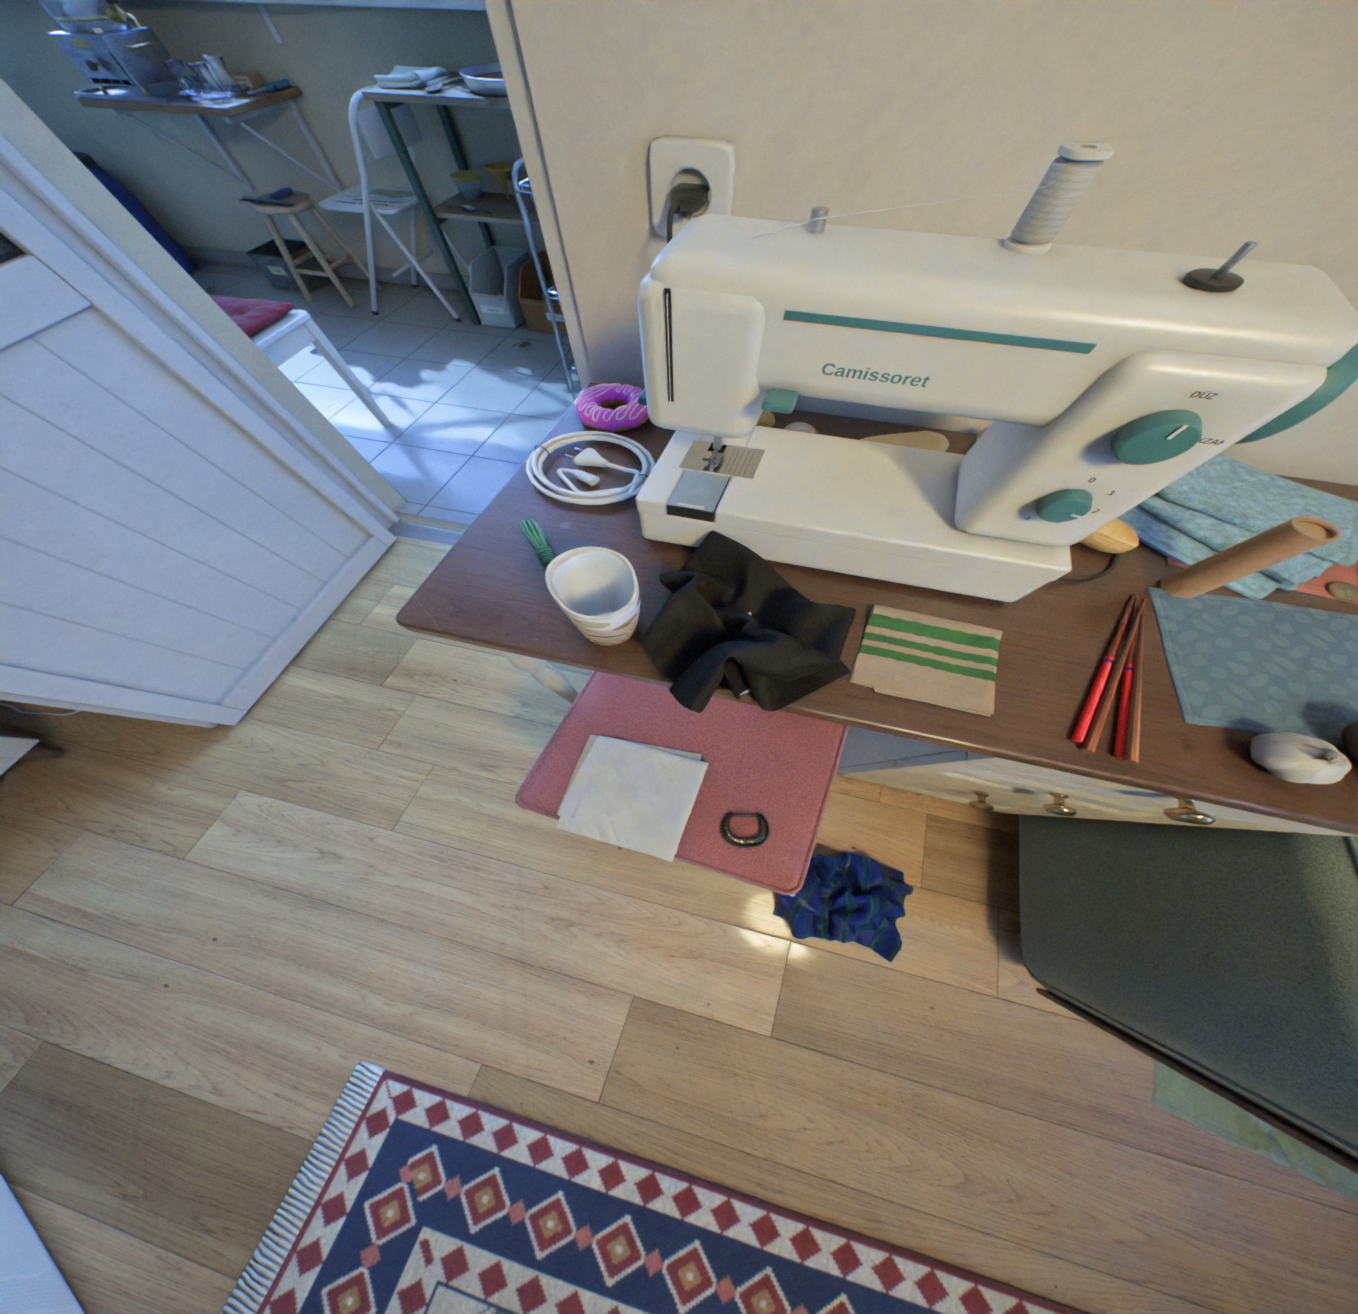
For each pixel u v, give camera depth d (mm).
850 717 403
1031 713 404
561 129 424
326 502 1208
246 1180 745
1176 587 460
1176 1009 568
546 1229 713
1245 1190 737
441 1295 680
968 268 248
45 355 697
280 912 939
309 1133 773
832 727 688
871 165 399
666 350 305
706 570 477
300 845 1004
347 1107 784
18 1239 695
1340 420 505
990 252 259
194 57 1719
